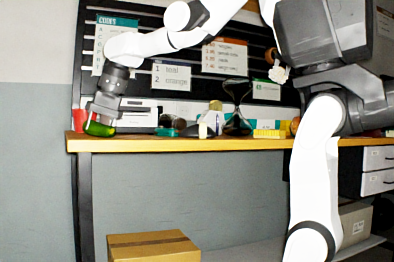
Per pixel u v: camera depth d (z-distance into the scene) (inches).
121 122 43.75
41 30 51.67
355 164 54.30
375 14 95.87
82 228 32.18
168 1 62.48
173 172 64.33
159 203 63.16
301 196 30.60
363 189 52.41
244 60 69.01
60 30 53.25
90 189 32.55
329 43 26.87
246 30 69.11
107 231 58.44
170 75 61.40
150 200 62.28
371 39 29.24
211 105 50.97
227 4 26.76
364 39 25.44
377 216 88.52
